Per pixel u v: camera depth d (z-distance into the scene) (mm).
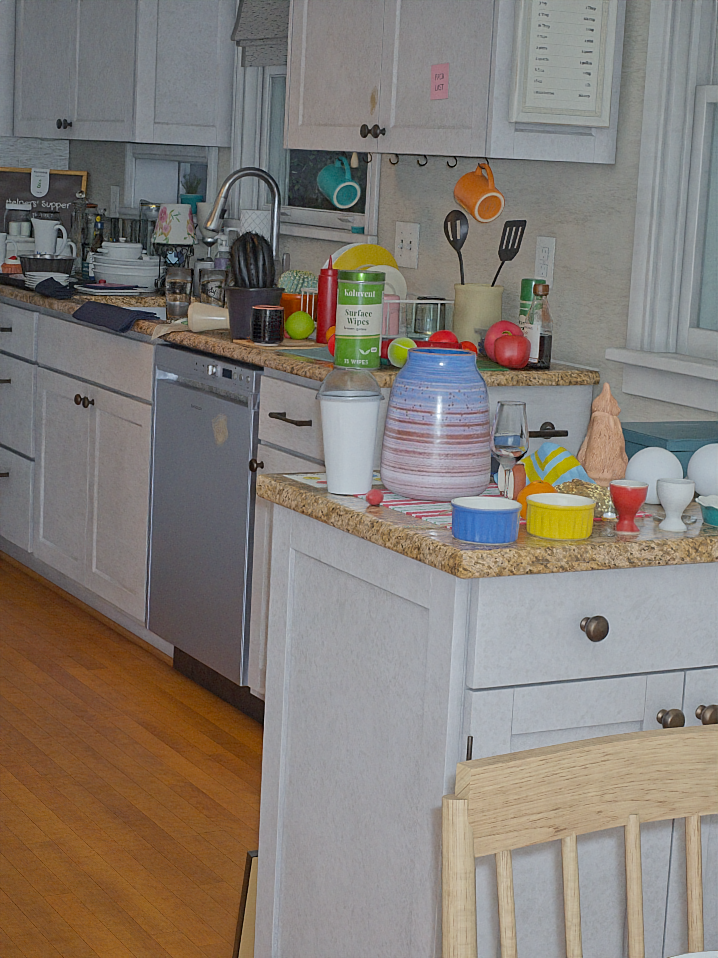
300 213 5766
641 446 2962
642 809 1684
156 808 4071
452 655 2392
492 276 4751
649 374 4183
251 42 5799
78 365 5508
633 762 1670
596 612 2460
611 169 4307
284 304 5018
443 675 2410
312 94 4868
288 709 2816
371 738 2597
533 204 4583
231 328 4669
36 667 5119
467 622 2395
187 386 4869
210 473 4721
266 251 4653
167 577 4980
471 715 2396
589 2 4181
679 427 3044
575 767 1632
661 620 2511
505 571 2355
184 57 5924
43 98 6618
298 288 4991
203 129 5984
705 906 2639
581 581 2441
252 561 4568
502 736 2423
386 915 2577
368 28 4604
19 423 5980
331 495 2666
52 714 4705
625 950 2577
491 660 2396
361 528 2542
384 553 2533
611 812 1666
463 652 2399
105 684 4991
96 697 4869
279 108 6010
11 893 3571
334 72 4762
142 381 5091
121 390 5224
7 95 6861
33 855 3767
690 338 4159
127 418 5193
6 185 7185
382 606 2559
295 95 4937
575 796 1638
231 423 4605
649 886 2576
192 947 3370
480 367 4290
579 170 4414
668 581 2506
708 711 2537
